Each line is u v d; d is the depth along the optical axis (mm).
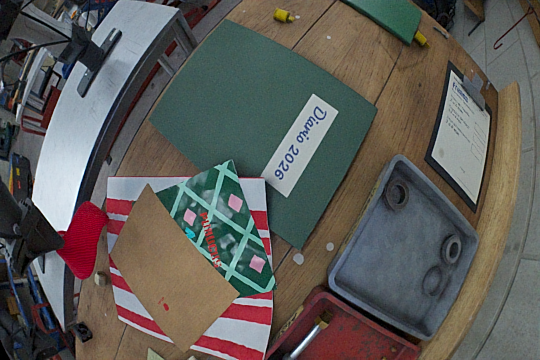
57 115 334
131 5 371
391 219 264
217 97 276
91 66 317
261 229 255
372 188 274
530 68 163
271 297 254
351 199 273
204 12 1338
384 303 246
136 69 340
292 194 255
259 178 240
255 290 256
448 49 309
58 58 196
